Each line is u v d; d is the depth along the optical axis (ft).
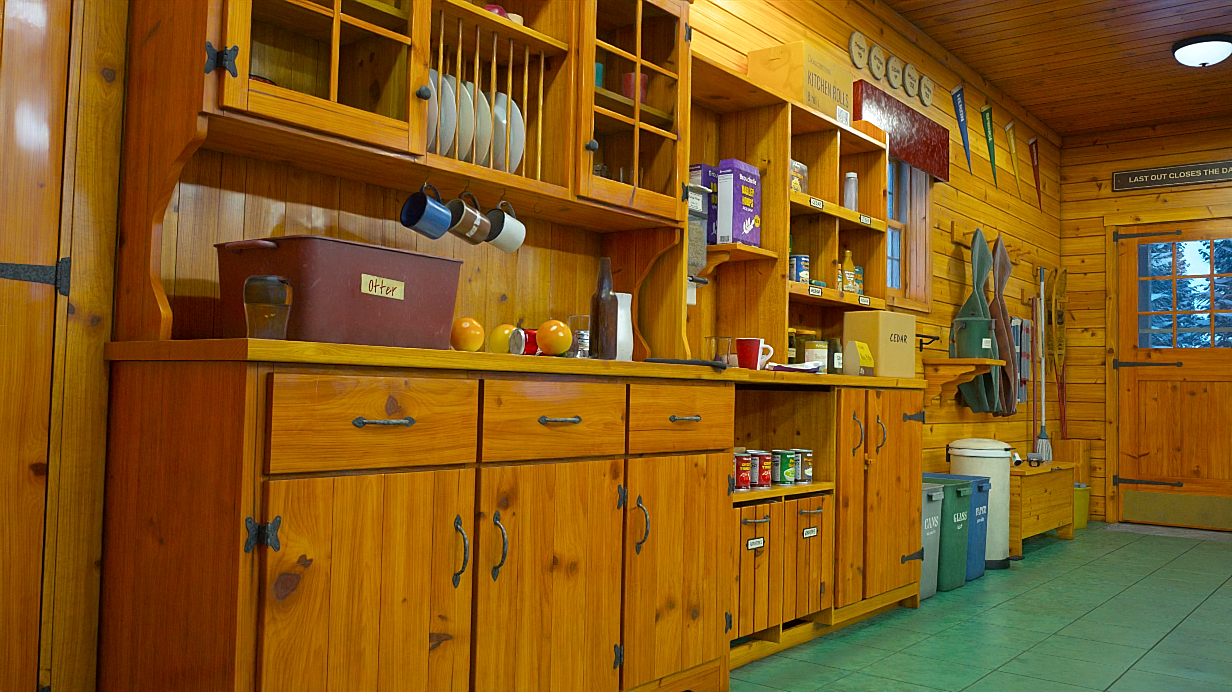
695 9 11.704
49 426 6.094
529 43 8.282
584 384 7.459
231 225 7.045
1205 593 14.282
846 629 11.650
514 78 8.862
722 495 8.902
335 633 5.729
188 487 5.710
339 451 5.768
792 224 12.802
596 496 7.551
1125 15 15.993
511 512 6.847
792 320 13.299
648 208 9.090
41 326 6.046
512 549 6.850
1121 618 12.531
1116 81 19.284
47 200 6.080
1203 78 18.953
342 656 5.764
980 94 19.307
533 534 7.013
